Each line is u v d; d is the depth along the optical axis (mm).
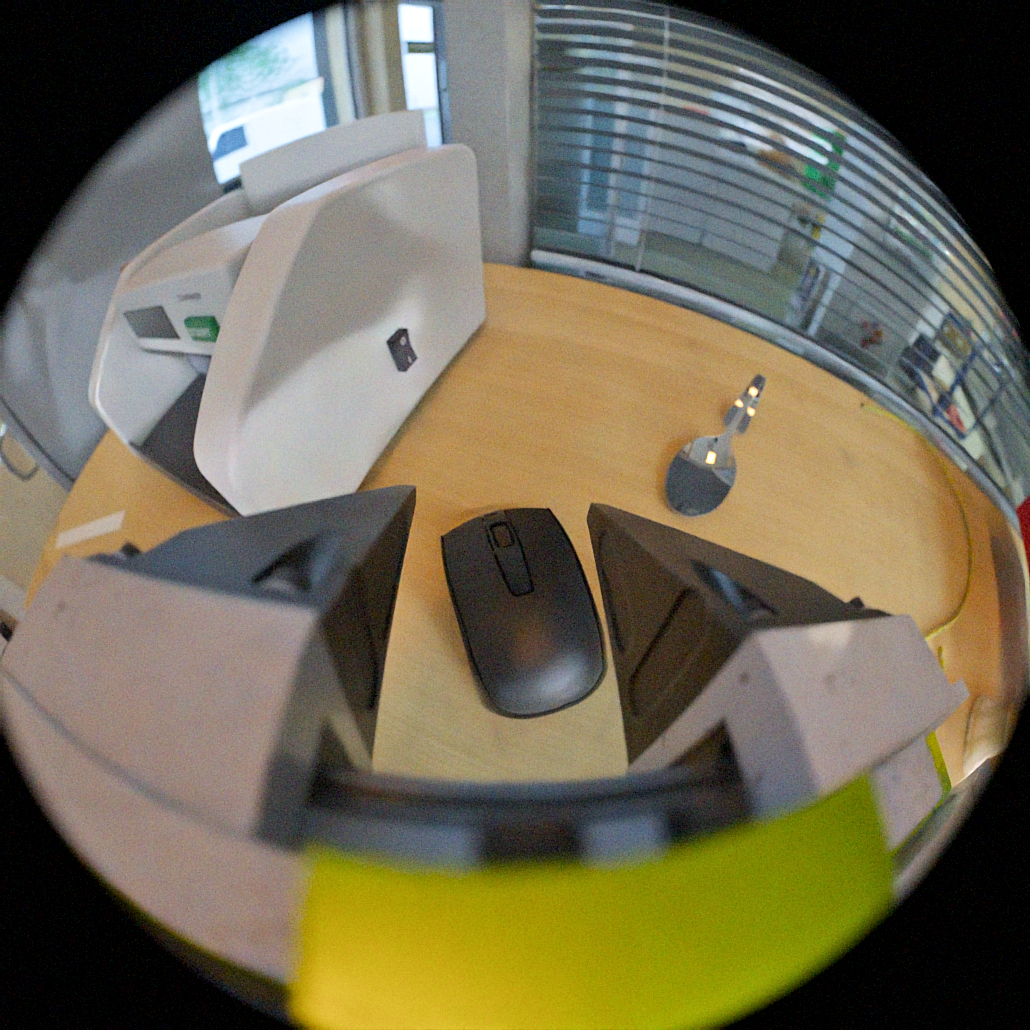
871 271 355
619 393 264
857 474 233
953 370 2109
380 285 165
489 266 361
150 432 243
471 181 184
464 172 173
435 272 202
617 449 241
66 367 223
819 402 269
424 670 181
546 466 235
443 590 200
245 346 117
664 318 314
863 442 250
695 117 175
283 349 129
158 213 241
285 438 150
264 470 144
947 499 221
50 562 206
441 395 265
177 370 248
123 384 197
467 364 281
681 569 57
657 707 54
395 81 836
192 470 217
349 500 75
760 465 235
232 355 120
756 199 1785
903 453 246
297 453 160
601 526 90
